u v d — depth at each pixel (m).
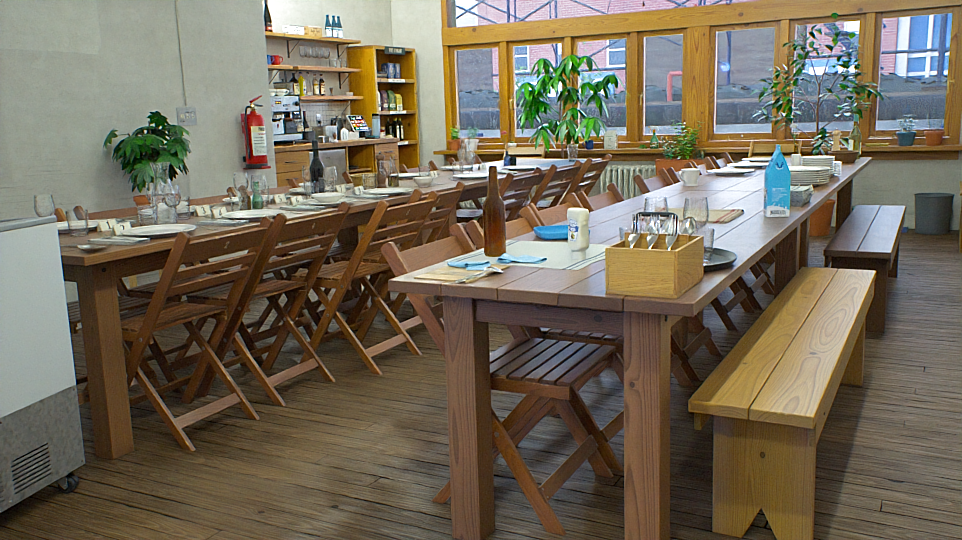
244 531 2.545
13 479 2.790
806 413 2.087
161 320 3.282
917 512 2.538
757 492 2.368
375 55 9.112
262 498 2.757
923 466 2.846
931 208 7.382
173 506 2.726
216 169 5.972
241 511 2.673
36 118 4.792
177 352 4.499
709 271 2.248
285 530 2.541
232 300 3.466
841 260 4.458
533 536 2.454
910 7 7.504
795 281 3.580
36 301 2.675
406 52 9.794
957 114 7.488
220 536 2.521
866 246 4.348
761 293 5.413
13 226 2.580
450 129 9.834
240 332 4.301
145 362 3.778
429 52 9.788
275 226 3.415
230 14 6.011
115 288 3.075
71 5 4.942
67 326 2.804
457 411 2.377
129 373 3.188
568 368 2.514
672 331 4.276
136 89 5.357
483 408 2.386
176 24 5.603
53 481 2.760
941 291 5.315
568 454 3.018
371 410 3.526
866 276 3.633
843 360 2.662
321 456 3.073
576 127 8.260
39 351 2.690
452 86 9.782
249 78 6.204
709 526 2.483
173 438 3.299
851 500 2.621
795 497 2.322
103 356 3.048
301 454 3.098
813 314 3.030
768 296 5.325
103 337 3.044
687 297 1.964
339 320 4.058
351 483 2.842
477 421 2.359
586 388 3.710
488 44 9.483
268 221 3.309
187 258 3.011
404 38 9.909
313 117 8.807
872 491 2.677
